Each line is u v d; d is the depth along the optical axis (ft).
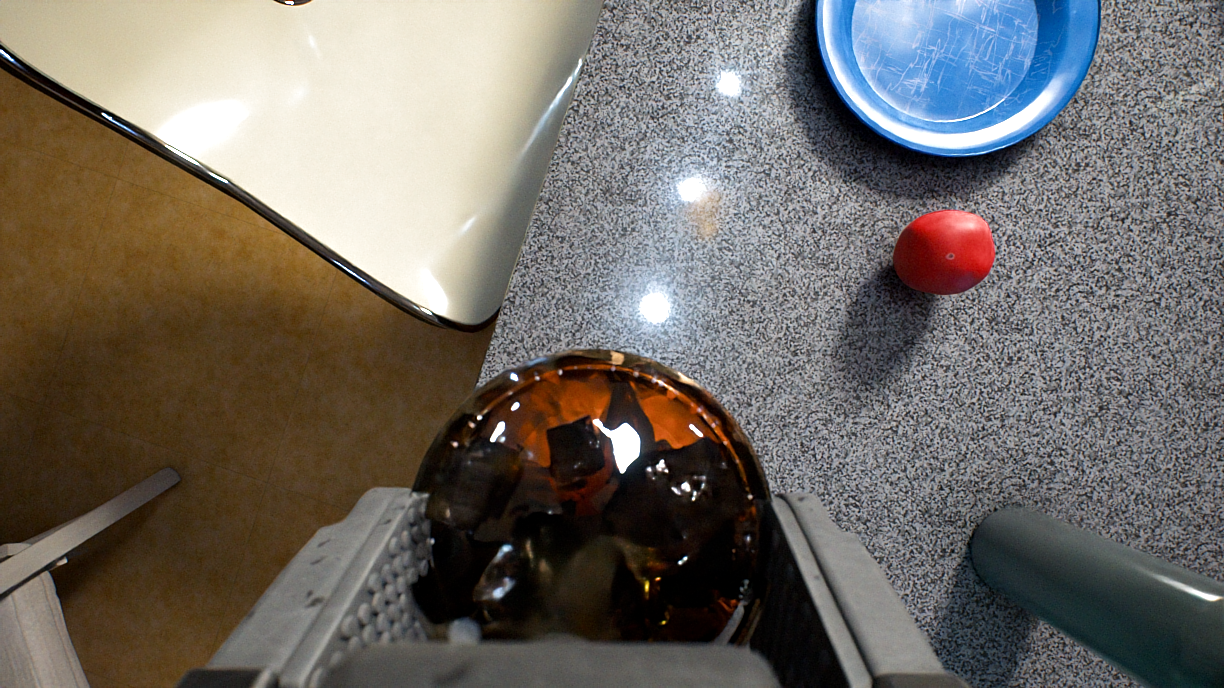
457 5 2.098
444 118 2.107
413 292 1.967
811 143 1.396
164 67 1.785
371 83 2.111
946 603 1.398
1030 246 1.388
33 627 3.203
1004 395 1.392
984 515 1.395
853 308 1.397
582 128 1.406
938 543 1.397
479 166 2.079
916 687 0.214
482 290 2.103
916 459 1.397
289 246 4.405
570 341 1.411
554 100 2.069
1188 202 1.379
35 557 3.269
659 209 1.404
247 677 0.212
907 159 1.392
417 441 4.397
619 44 1.403
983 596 1.396
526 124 2.079
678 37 1.400
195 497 4.434
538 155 2.074
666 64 1.401
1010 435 1.392
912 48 1.373
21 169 4.440
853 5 1.371
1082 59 1.312
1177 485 1.385
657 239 1.405
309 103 2.080
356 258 1.957
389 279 1.959
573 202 1.408
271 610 0.248
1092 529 1.390
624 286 1.407
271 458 4.420
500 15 2.088
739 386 1.404
